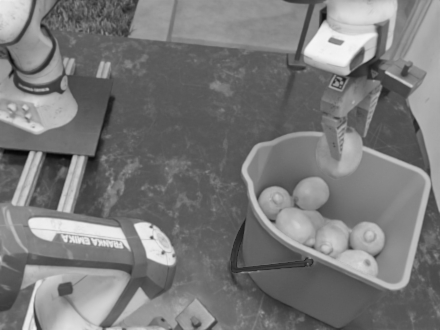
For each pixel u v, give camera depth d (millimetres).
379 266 995
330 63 594
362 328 1039
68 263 439
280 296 1037
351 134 765
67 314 523
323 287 924
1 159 1223
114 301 535
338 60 588
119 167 1244
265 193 1050
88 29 2370
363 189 1079
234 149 1320
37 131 1233
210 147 1316
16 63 1117
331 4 603
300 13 2906
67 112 1260
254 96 1459
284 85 1503
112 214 1155
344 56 588
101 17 2442
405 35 1497
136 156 1271
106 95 1349
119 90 1419
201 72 1503
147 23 2484
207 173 1259
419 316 1069
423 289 1111
